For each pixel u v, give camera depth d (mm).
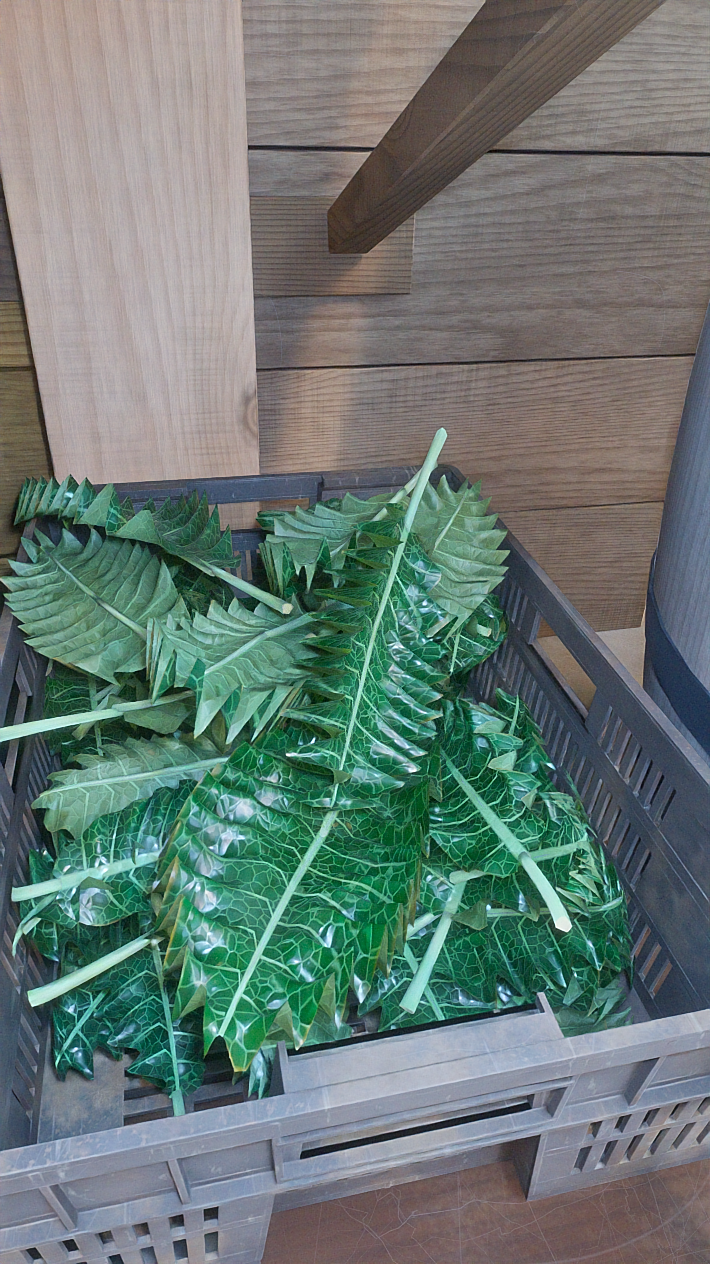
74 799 443
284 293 852
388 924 348
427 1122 352
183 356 741
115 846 435
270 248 827
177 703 480
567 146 858
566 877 403
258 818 402
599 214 900
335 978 325
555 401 1004
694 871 466
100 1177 310
